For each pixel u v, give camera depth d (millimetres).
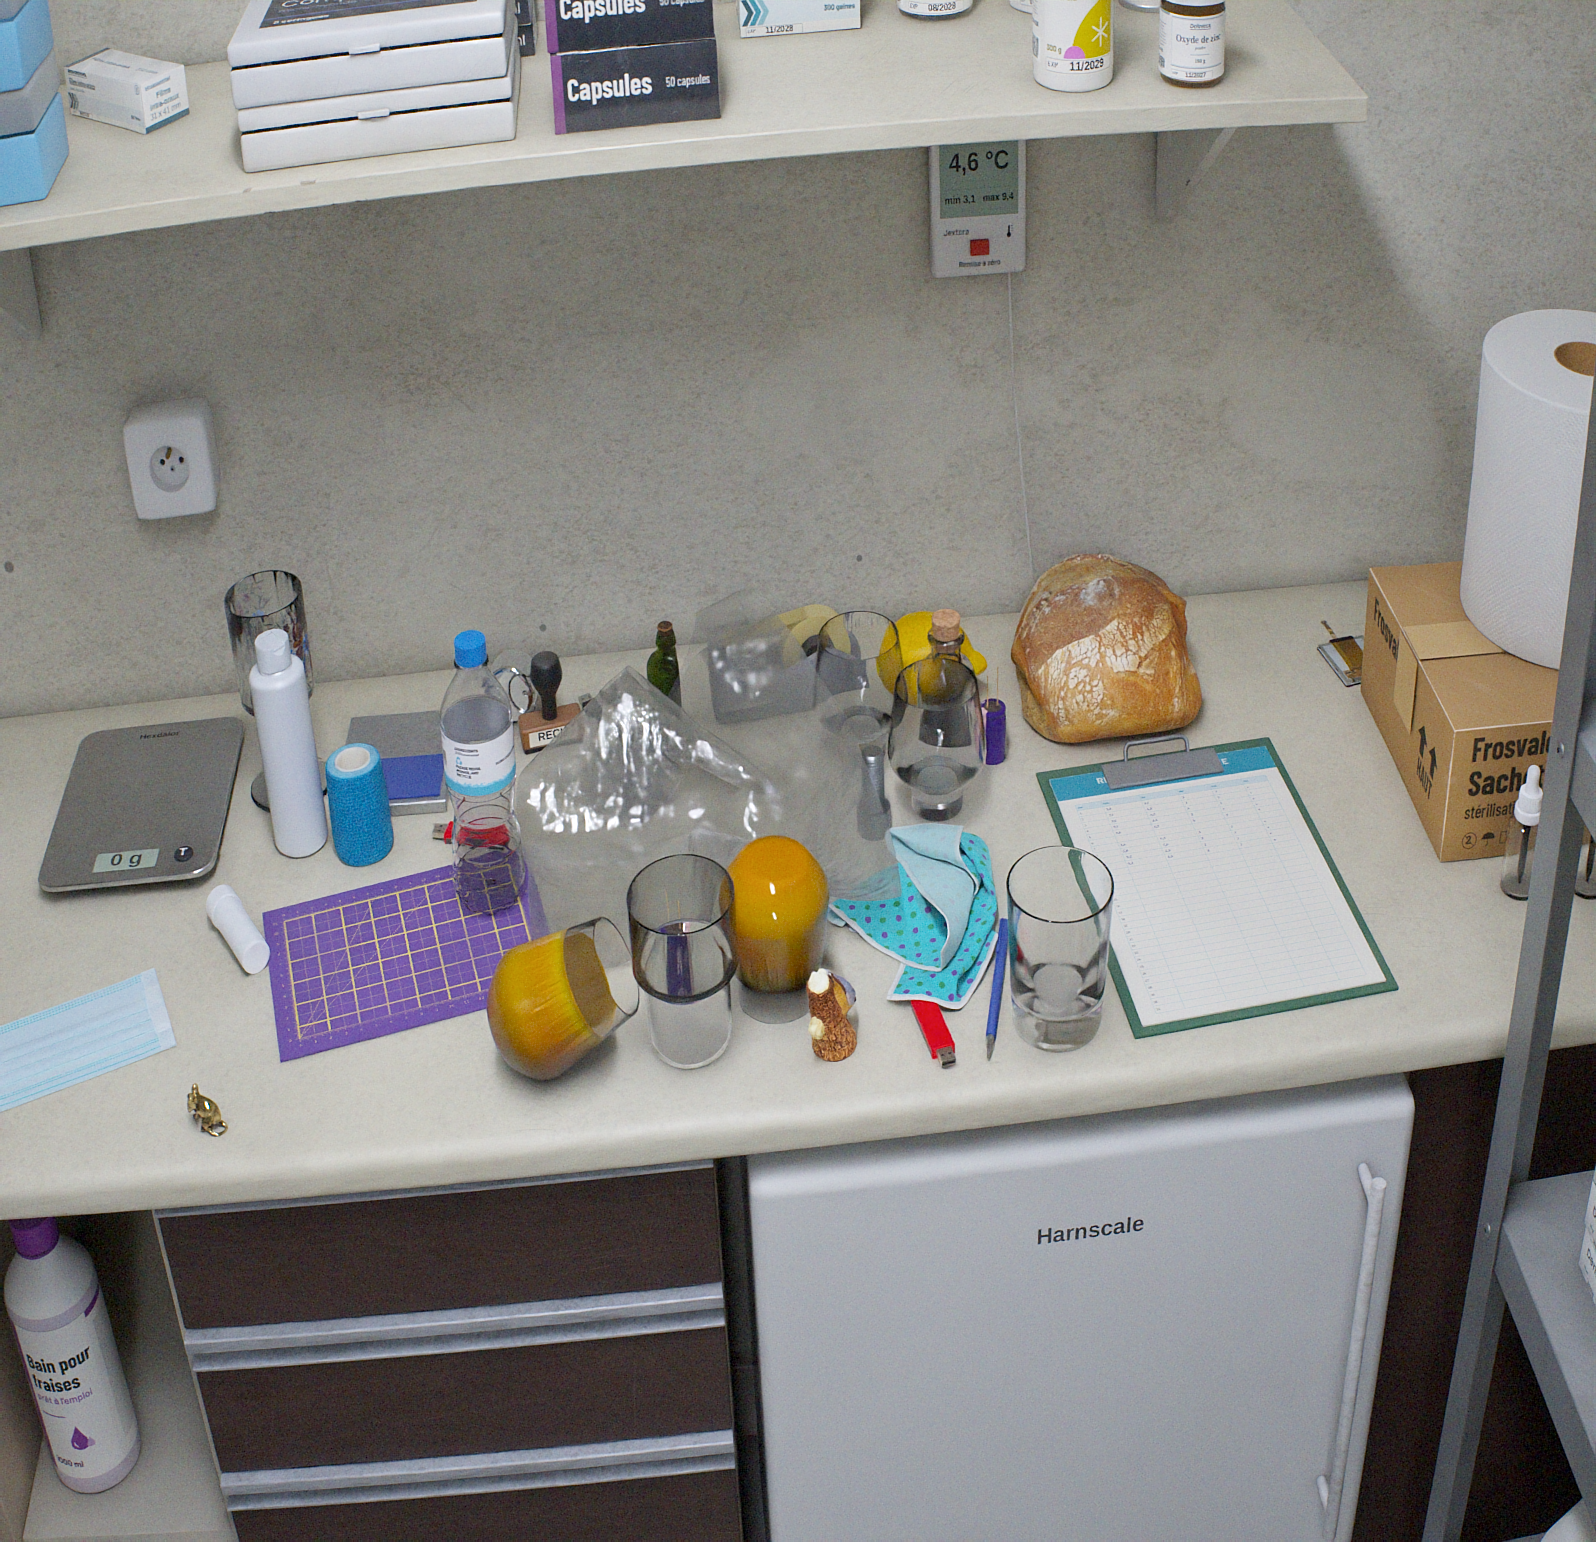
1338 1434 1733
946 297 1951
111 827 1860
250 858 1849
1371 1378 1765
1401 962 1670
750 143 1551
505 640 2063
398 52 1524
